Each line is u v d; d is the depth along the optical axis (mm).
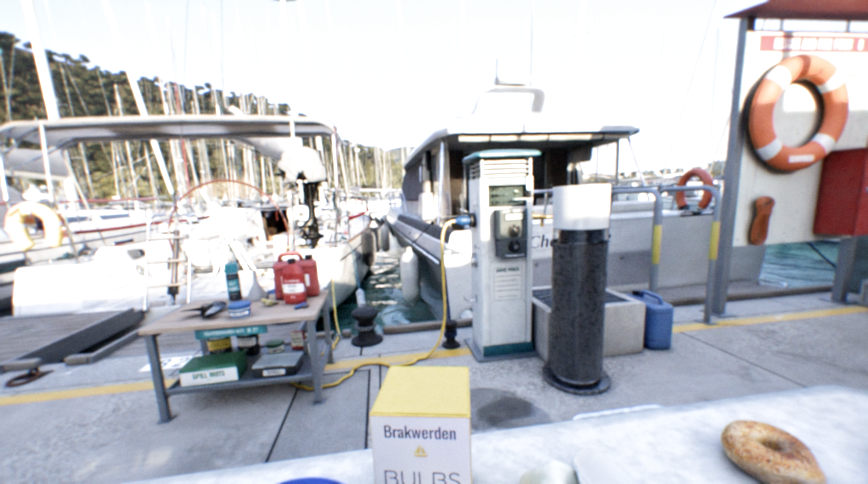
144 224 5721
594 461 397
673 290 3590
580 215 1492
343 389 1736
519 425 1406
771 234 2441
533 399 1579
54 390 1861
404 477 316
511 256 1782
